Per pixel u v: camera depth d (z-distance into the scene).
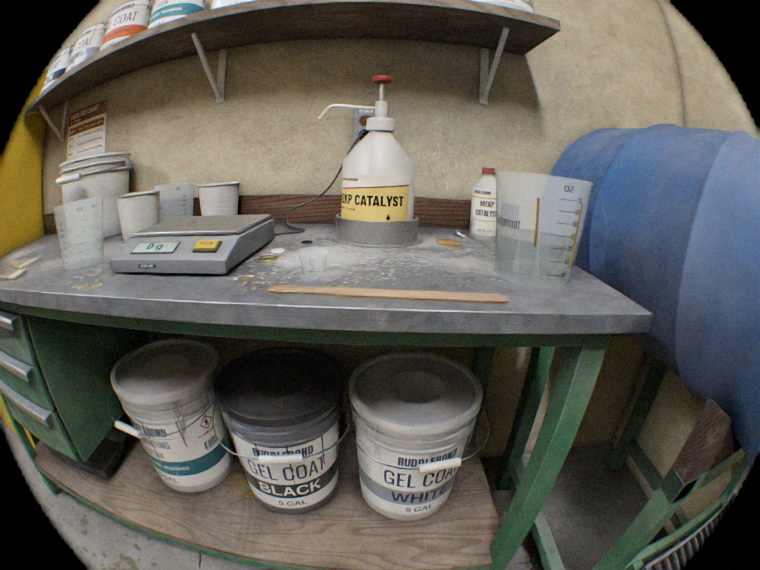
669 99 0.836
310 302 0.414
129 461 0.876
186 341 0.955
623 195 0.584
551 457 0.550
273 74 0.847
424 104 0.886
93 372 0.716
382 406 0.756
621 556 0.412
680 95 0.823
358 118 0.850
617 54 0.800
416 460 0.725
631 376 1.202
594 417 1.264
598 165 0.699
